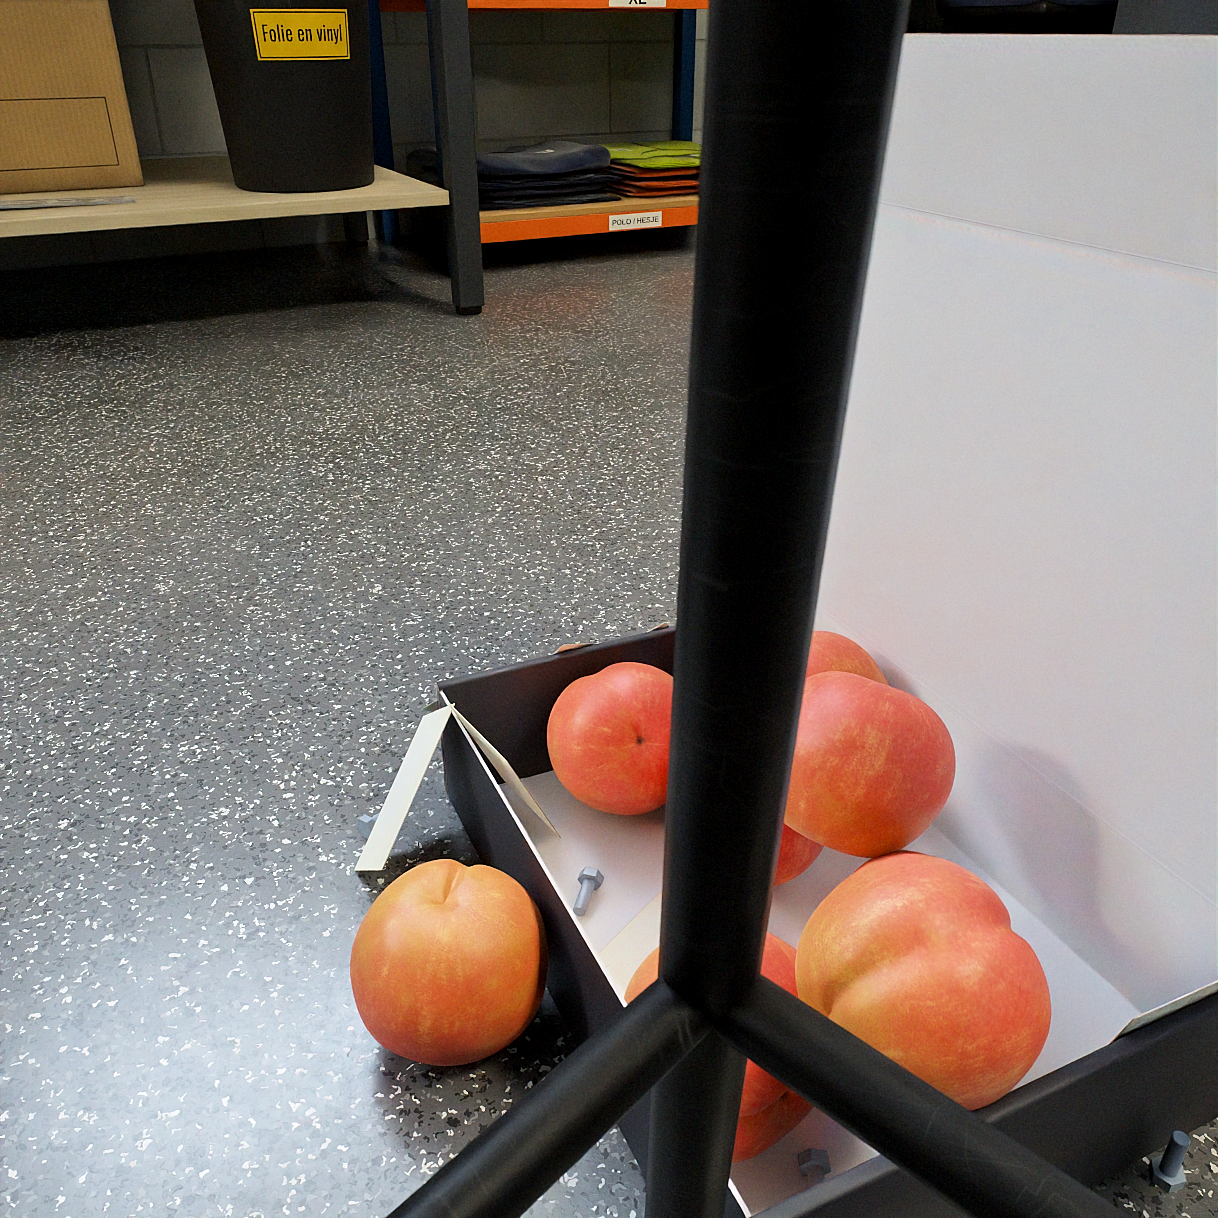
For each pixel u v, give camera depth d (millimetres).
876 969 339
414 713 682
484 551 892
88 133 1529
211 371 1363
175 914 528
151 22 1878
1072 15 1643
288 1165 411
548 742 576
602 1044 208
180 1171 409
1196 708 407
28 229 1325
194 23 1907
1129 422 401
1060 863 498
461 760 553
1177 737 419
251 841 575
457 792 579
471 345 1470
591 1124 197
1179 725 416
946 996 327
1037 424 443
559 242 2172
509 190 1902
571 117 2286
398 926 424
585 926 518
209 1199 399
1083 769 471
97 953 506
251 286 1812
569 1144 194
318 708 687
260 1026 468
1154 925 454
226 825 586
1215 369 363
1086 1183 398
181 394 1278
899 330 508
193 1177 407
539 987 439
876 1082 201
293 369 1370
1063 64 374
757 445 139
